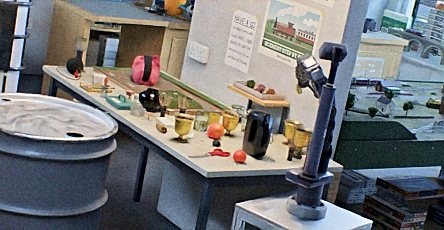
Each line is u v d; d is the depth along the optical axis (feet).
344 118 14.341
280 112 14.718
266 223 11.953
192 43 16.542
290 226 11.801
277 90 14.780
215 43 16.158
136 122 13.693
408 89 19.665
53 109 13.040
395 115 16.939
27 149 11.478
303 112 14.270
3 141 11.499
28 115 12.522
